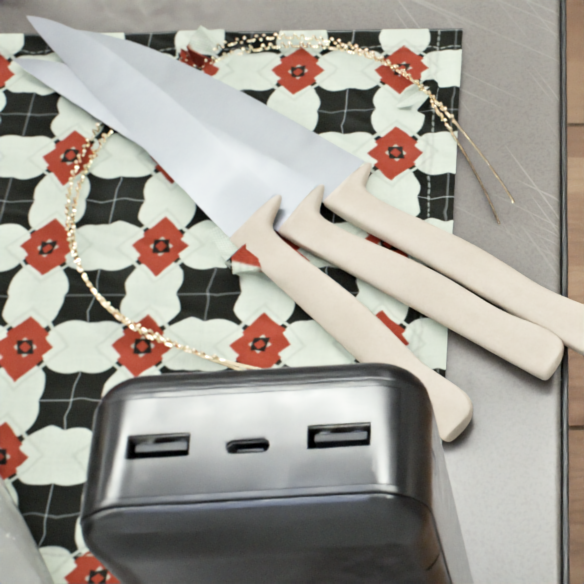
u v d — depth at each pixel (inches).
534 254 17.05
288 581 10.06
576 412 57.36
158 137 17.82
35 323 16.63
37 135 18.24
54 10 19.57
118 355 16.37
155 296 16.80
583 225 62.59
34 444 15.76
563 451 15.59
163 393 9.79
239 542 9.38
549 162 17.83
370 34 19.08
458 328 16.14
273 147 17.82
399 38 19.02
